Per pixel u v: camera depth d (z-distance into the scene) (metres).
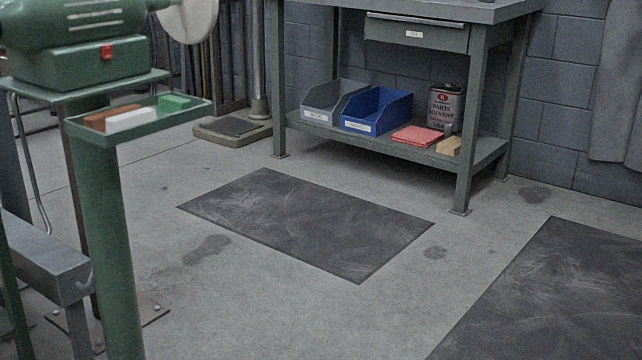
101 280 1.304
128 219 2.554
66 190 2.812
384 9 2.486
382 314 1.968
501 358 1.770
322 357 1.773
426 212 2.646
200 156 3.222
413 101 3.259
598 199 2.788
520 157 2.985
